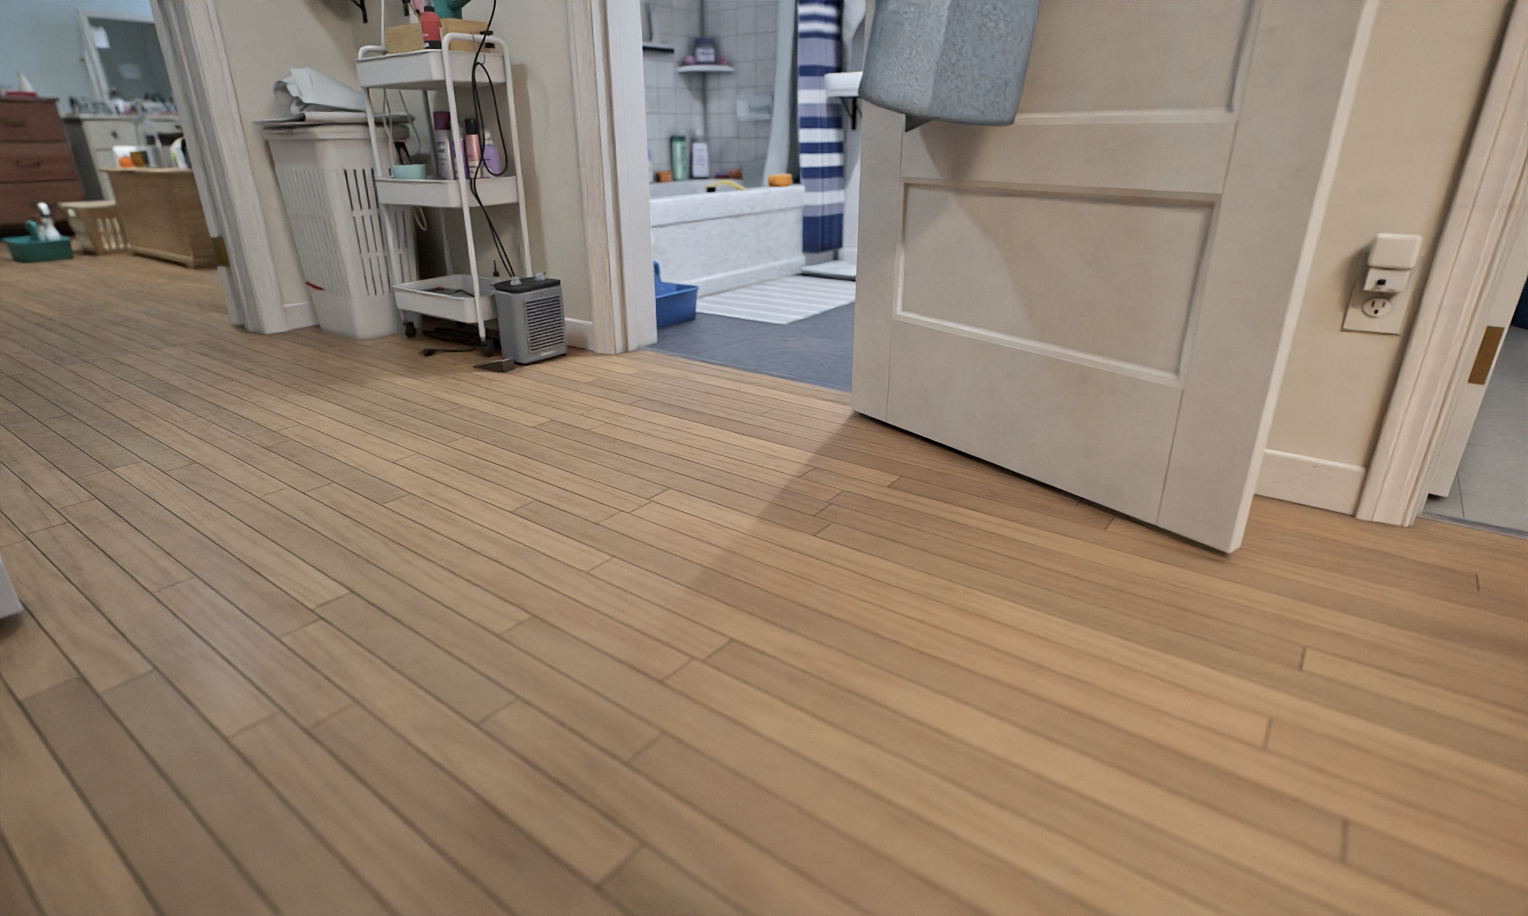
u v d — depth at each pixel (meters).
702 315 2.718
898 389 1.612
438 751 0.804
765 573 1.125
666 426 1.693
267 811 0.734
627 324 2.243
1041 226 1.274
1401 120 1.100
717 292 3.088
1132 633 0.979
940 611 1.030
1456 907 0.632
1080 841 0.693
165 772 0.781
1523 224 1.153
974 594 1.067
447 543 1.217
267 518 1.304
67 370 2.178
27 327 2.700
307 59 2.472
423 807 0.736
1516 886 0.649
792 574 1.122
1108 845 0.689
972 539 1.210
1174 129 1.065
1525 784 0.749
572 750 0.804
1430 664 0.916
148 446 1.622
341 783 0.765
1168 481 1.186
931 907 0.636
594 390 1.936
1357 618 1.004
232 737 0.825
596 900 0.645
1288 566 1.125
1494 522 1.246
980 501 1.334
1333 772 0.764
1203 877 0.658
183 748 0.811
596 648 0.965
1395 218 1.136
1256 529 1.230
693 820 0.720
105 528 1.278
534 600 1.065
